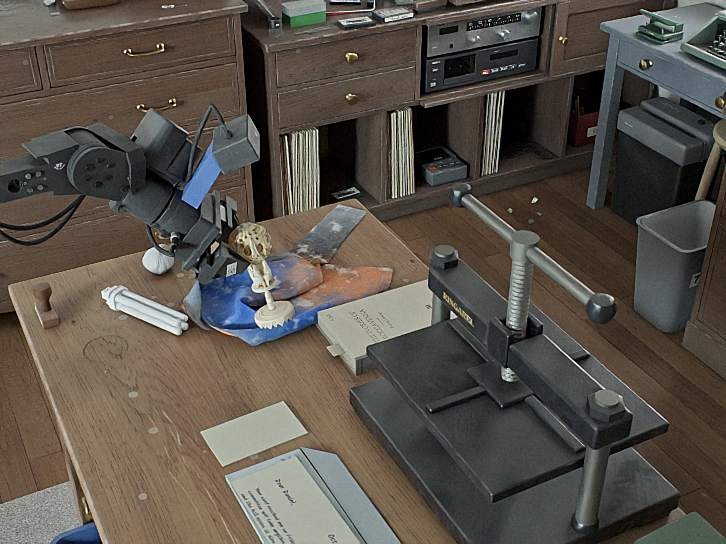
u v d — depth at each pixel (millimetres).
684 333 2765
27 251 2733
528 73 3325
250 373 1430
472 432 1134
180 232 1159
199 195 1153
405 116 3178
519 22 3191
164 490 1236
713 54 2801
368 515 1196
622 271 3111
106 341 1495
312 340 1496
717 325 2643
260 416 1349
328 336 1497
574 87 3754
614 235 3296
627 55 3088
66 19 2551
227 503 1218
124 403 1375
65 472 2373
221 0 2679
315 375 1426
